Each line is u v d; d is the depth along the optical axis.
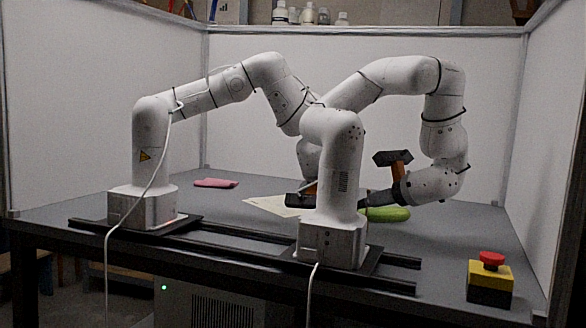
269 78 0.987
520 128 1.346
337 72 1.648
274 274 0.841
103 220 1.001
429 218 1.293
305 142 1.038
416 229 1.173
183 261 0.909
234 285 0.886
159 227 0.963
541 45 1.159
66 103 1.212
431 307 0.747
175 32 1.629
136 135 0.963
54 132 1.187
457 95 0.915
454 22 1.578
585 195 0.648
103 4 1.296
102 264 2.312
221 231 1.034
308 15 1.820
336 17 2.076
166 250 0.920
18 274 1.094
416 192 0.972
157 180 0.985
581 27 0.778
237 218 1.173
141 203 0.936
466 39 1.485
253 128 1.796
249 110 1.792
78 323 2.001
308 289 0.820
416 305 0.755
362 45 1.604
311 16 1.820
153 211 0.954
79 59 1.237
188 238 0.933
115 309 2.142
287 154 1.761
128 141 1.458
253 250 0.943
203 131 1.855
